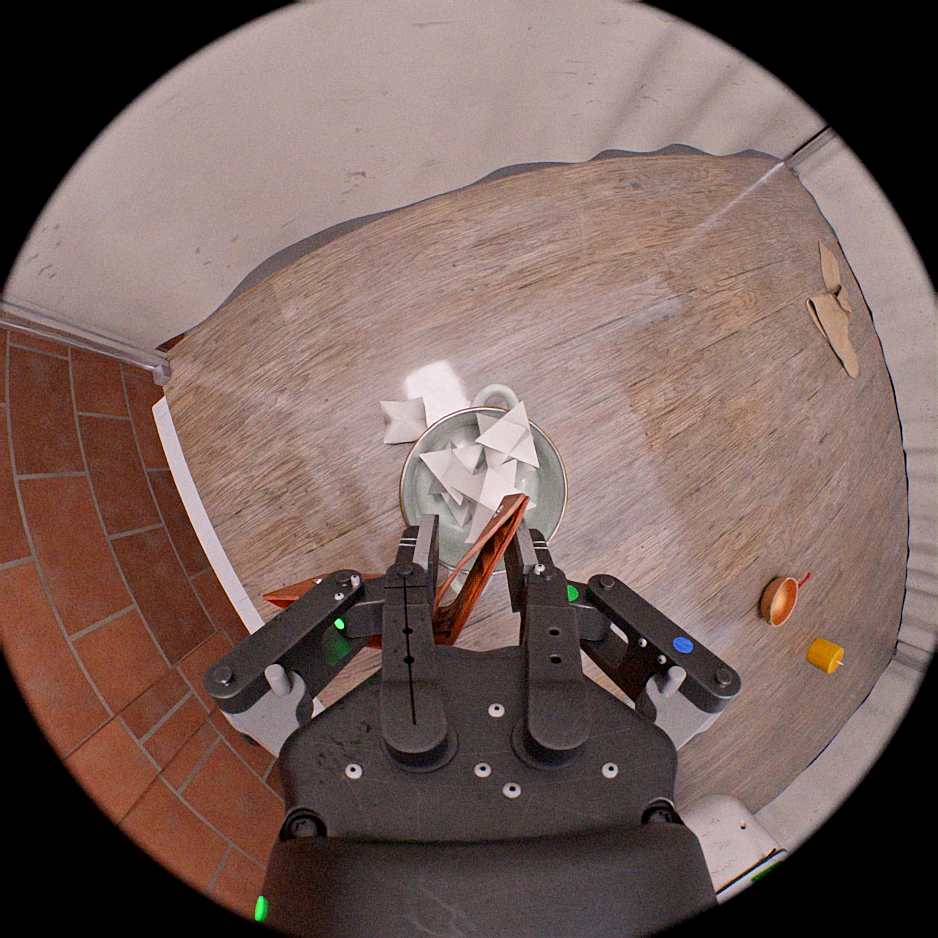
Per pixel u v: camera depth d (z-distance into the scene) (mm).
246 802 451
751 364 382
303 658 80
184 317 305
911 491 431
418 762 50
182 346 332
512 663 78
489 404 360
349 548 356
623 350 368
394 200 329
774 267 383
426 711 57
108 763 223
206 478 342
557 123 280
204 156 153
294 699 68
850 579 421
